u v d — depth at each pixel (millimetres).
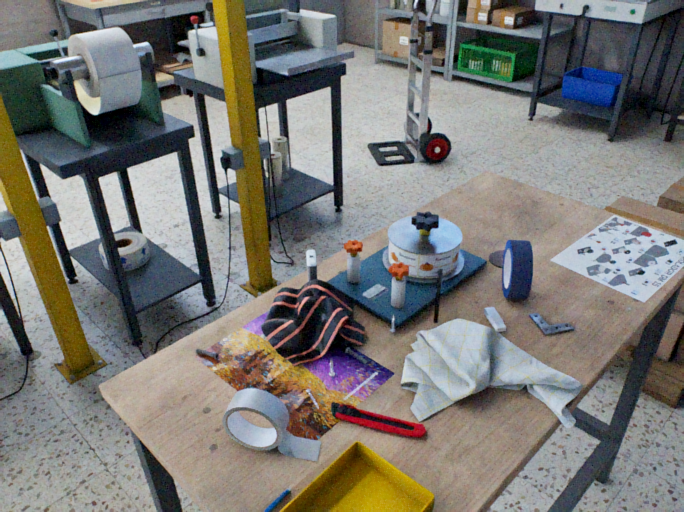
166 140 2044
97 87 1853
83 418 2020
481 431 885
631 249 1304
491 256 1287
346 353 1037
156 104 2055
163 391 969
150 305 2303
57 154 1889
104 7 4291
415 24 3592
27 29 4666
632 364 1516
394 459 846
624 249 1304
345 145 4051
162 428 903
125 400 953
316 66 2476
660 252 1291
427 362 976
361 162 3801
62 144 1962
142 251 2515
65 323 2082
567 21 4747
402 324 1088
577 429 1936
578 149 3908
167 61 5130
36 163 2376
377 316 1123
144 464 1078
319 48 2738
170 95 5094
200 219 2310
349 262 1163
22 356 2294
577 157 3798
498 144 4009
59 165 1814
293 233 3052
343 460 827
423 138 3708
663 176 3534
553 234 1366
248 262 2573
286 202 3007
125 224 3171
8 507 1735
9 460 1878
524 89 4775
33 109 2047
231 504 790
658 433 1915
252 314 1136
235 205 3331
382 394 953
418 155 3767
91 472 1833
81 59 1838
